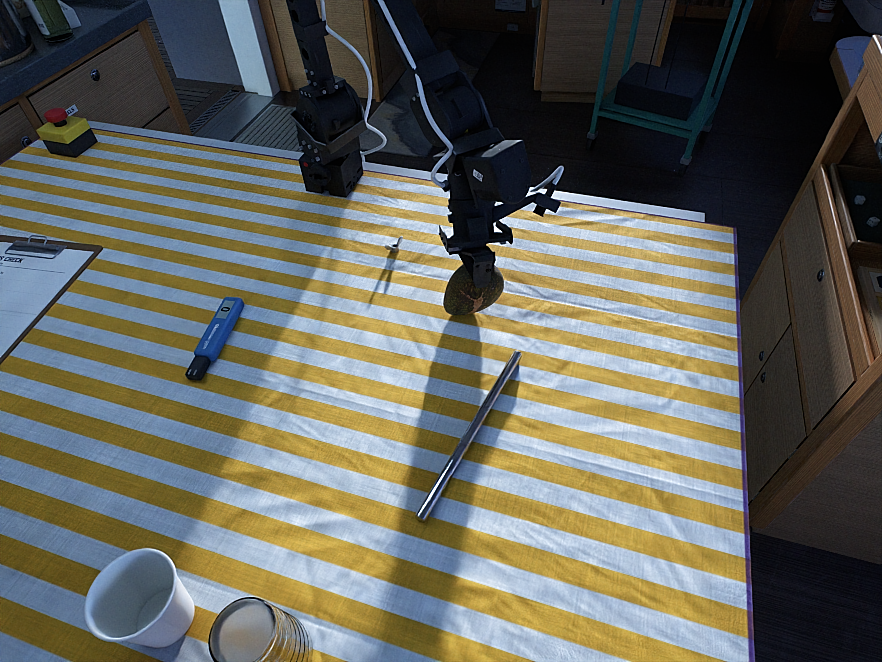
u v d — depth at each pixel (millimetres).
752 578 1372
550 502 640
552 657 537
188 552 615
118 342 824
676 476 656
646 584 578
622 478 657
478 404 732
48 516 648
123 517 644
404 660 540
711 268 888
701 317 820
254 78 3078
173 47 3195
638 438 691
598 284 872
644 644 542
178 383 770
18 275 923
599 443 688
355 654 544
